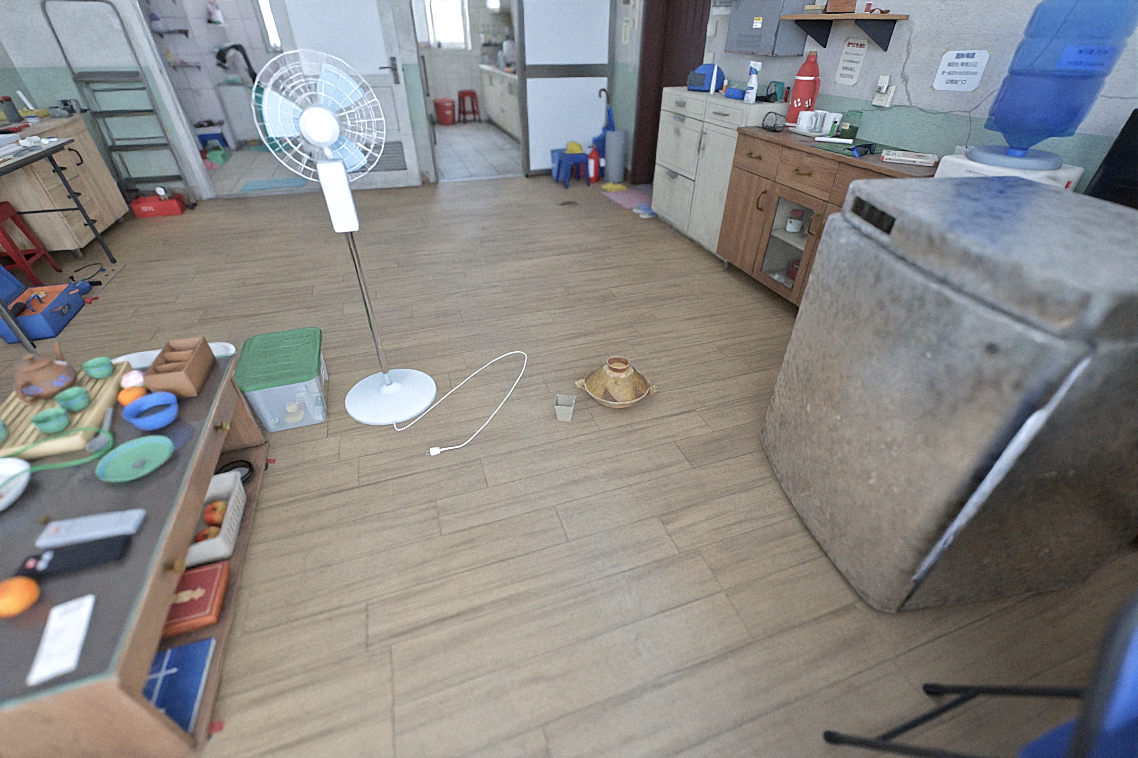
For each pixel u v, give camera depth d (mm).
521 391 2172
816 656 1267
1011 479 1025
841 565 1414
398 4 4146
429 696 1184
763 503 1673
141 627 940
